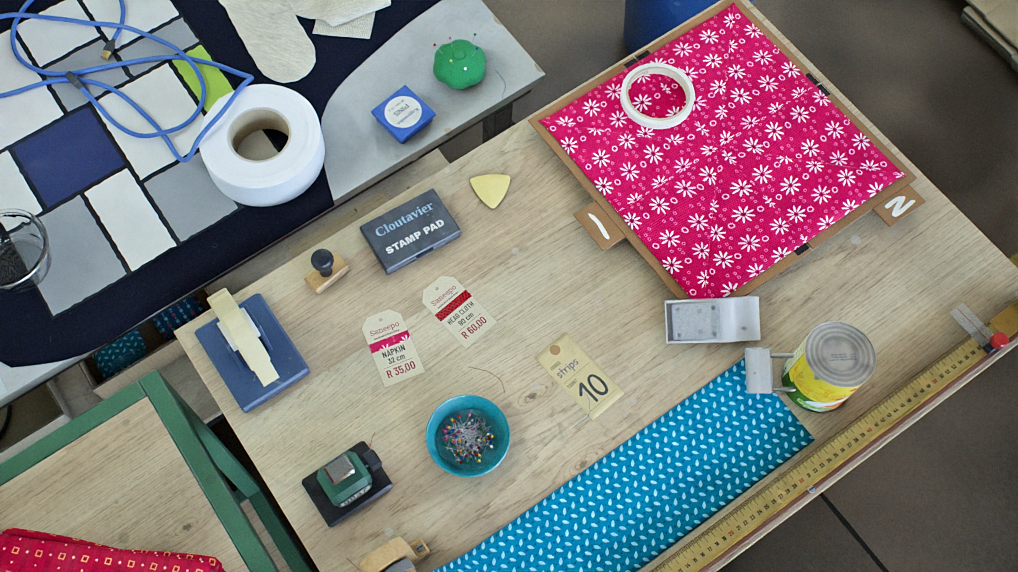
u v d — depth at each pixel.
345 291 1.301
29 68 1.490
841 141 1.346
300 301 1.297
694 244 1.292
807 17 2.419
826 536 1.940
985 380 2.055
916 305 1.275
